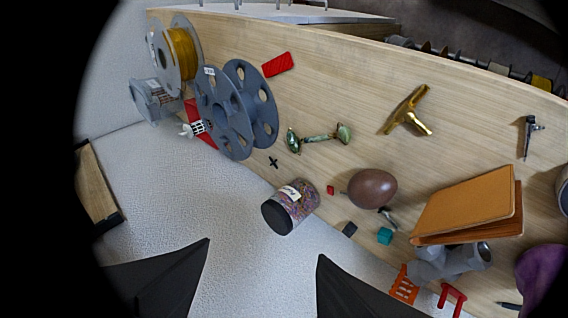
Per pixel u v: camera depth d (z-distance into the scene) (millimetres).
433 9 878
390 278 429
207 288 374
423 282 322
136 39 664
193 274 92
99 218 419
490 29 788
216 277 393
